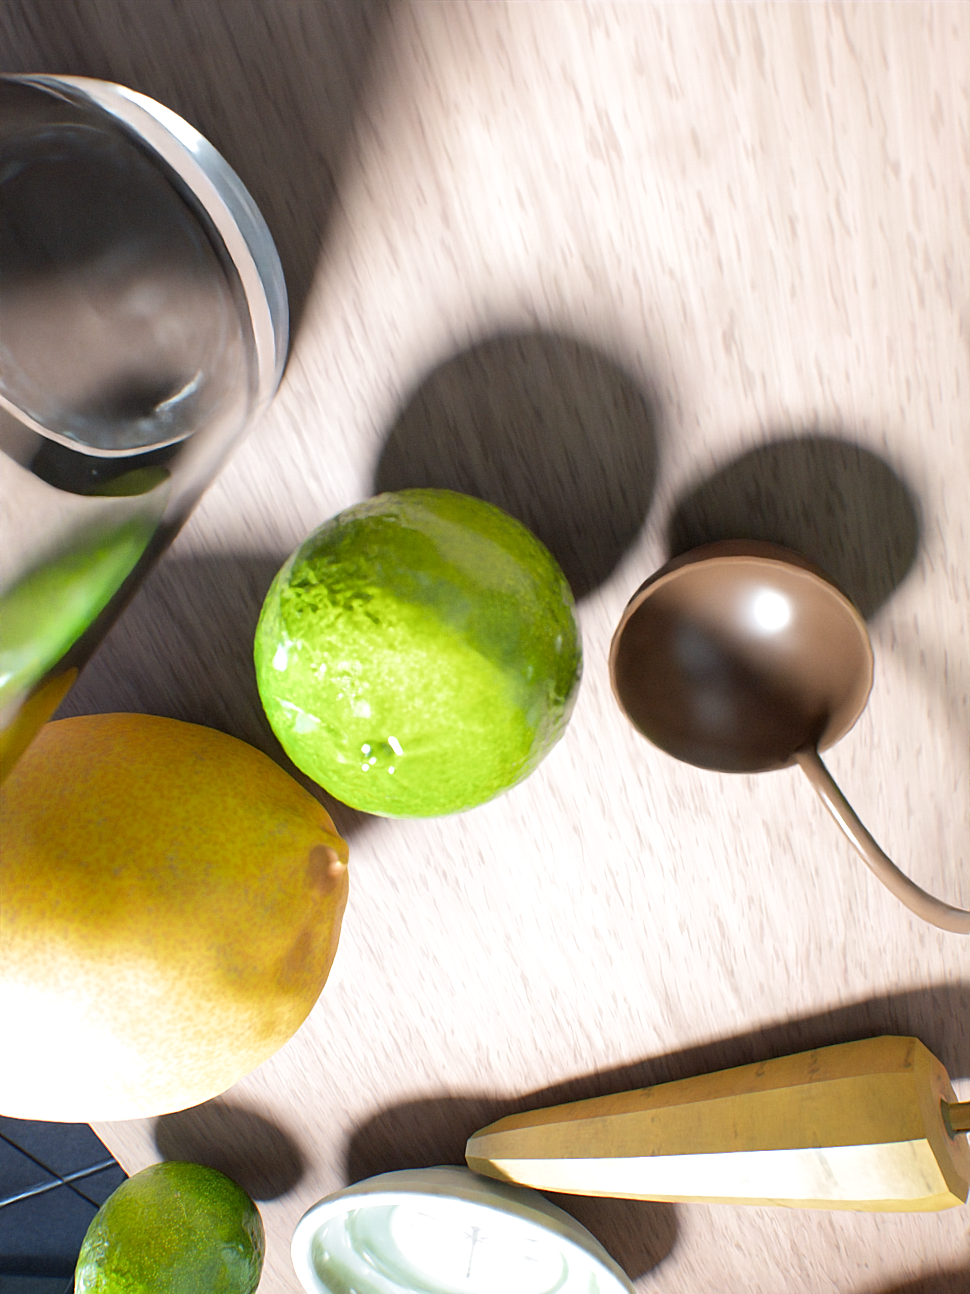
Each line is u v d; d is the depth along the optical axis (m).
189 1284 0.273
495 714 0.142
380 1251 0.304
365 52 0.144
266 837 0.178
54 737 0.186
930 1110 0.204
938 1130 0.203
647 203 0.147
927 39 0.131
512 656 0.142
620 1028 0.244
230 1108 0.296
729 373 0.158
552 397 0.165
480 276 0.157
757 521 0.170
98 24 0.149
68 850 0.167
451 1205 0.256
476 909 0.232
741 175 0.143
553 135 0.145
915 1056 0.212
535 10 0.138
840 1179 0.210
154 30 0.148
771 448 0.163
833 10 0.131
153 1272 0.272
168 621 0.205
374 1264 0.306
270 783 0.188
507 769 0.150
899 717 0.184
